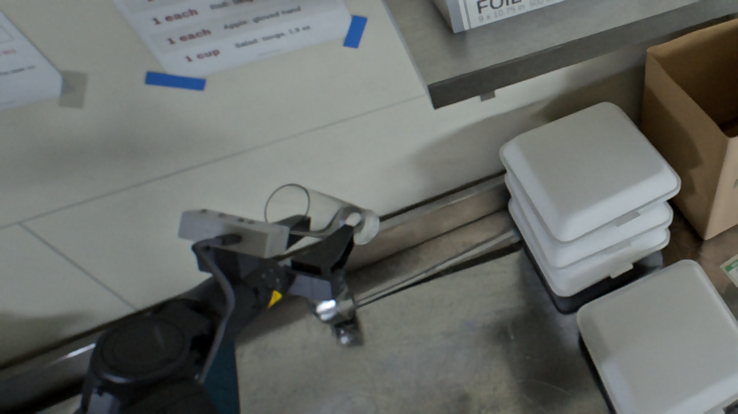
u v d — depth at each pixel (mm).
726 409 887
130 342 421
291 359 905
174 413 406
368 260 1020
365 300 977
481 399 878
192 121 723
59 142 658
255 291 519
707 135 936
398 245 1036
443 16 615
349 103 827
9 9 556
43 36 584
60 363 817
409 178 990
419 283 1008
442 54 572
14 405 823
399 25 602
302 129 814
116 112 669
